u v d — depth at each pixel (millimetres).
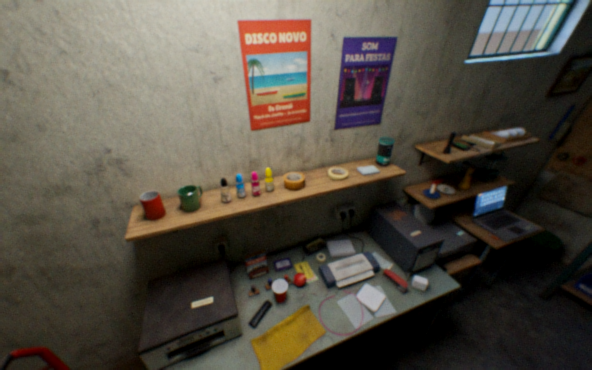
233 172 1164
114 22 758
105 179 965
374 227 1592
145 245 1178
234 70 946
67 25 729
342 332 1129
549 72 1686
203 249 1324
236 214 1017
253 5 866
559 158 2215
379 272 1414
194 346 1036
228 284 1149
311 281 1363
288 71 1024
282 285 1262
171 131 969
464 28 1255
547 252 2244
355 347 1745
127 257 1173
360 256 1440
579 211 2172
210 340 1055
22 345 1199
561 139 2221
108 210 1029
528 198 2519
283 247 1561
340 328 1145
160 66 851
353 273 1342
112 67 806
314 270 1428
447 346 1760
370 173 1275
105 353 1426
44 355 848
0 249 958
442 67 1326
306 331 1131
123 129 903
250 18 881
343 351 1723
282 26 932
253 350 1067
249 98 1019
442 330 1850
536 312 1992
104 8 737
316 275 1398
